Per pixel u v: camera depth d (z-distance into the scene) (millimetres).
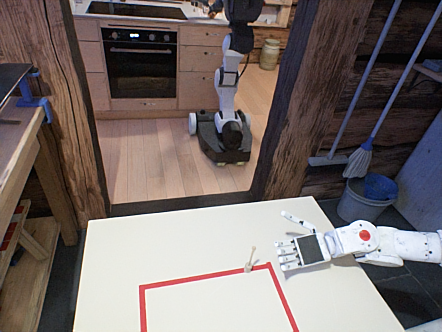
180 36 2342
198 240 846
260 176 1921
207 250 822
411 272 1713
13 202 898
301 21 1320
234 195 2065
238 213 950
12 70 943
